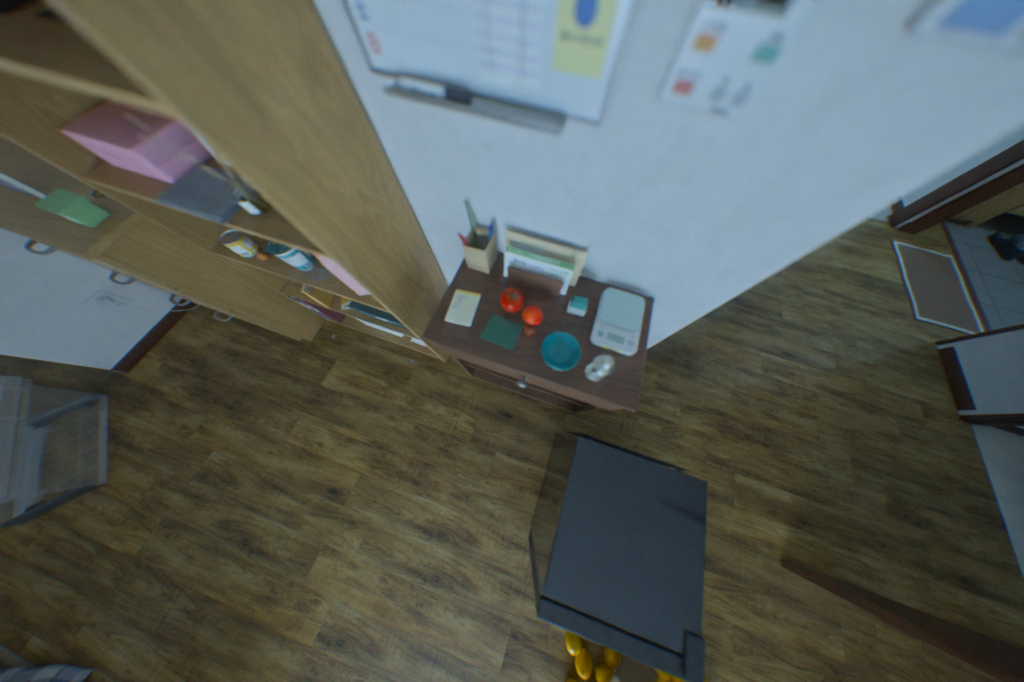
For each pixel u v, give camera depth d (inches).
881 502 47.74
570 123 16.23
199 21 11.24
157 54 10.51
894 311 64.28
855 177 14.05
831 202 15.45
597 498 29.34
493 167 20.89
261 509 44.24
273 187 15.73
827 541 45.11
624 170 17.72
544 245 25.72
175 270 33.43
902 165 13.04
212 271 36.95
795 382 56.23
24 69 12.67
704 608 41.09
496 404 52.34
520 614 40.10
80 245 26.97
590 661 36.58
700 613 25.77
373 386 52.94
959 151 12.00
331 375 53.54
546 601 25.80
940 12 8.77
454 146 20.34
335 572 41.33
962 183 63.84
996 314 64.93
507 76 14.95
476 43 14.07
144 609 38.93
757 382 55.95
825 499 47.63
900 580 43.31
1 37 13.32
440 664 37.69
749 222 18.11
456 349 25.96
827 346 59.89
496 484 46.84
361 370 54.15
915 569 43.96
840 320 62.74
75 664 36.51
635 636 25.27
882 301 65.33
